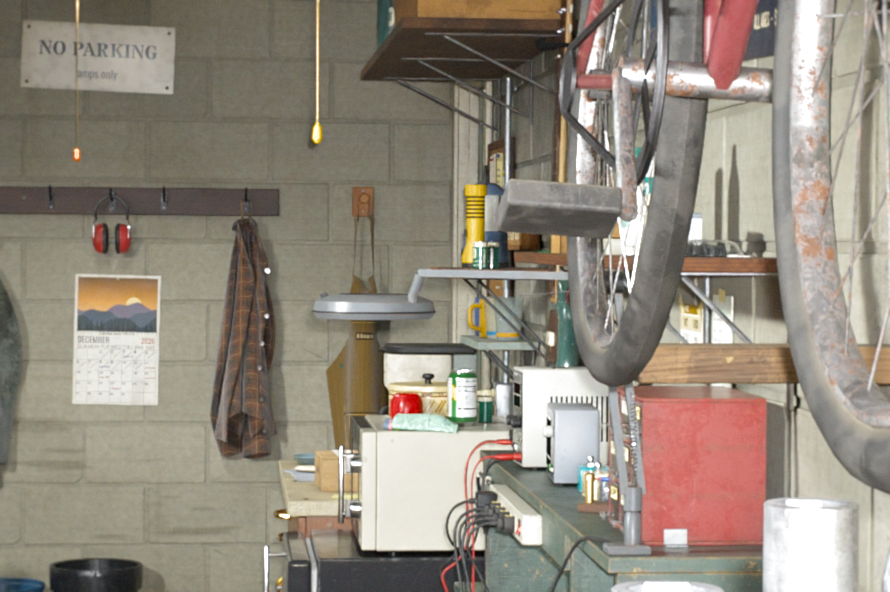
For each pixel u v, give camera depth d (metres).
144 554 7.616
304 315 7.647
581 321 2.472
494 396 5.958
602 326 2.416
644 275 2.119
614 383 2.300
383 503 4.905
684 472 3.002
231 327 7.495
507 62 5.741
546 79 5.397
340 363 7.639
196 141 7.598
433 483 4.914
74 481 7.587
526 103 5.762
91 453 7.591
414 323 7.683
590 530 3.157
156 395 7.600
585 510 3.372
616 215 1.766
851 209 2.736
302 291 7.644
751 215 3.262
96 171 7.569
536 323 5.548
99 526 7.599
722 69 1.893
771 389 3.157
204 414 7.623
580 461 3.716
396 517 4.908
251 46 7.608
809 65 1.608
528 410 3.971
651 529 3.000
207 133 7.601
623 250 2.273
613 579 3.278
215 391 7.521
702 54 2.043
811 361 1.494
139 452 7.605
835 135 2.811
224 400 7.465
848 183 2.750
